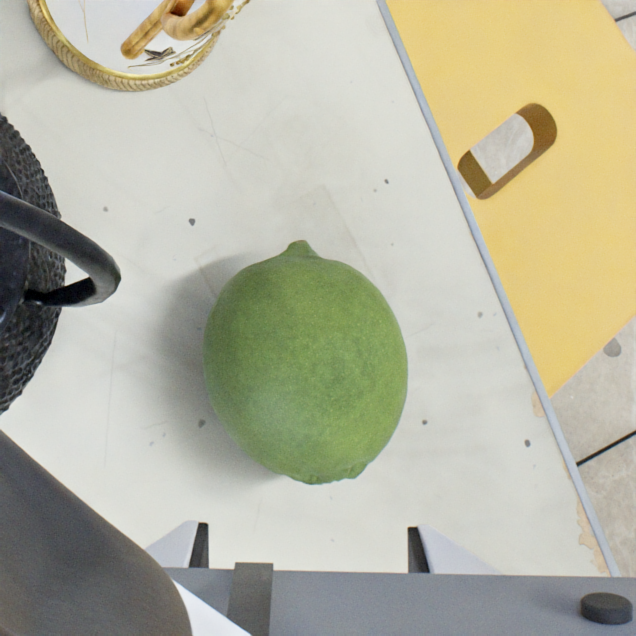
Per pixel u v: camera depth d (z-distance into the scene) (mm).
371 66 494
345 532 441
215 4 351
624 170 884
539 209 852
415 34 857
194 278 448
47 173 441
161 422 431
